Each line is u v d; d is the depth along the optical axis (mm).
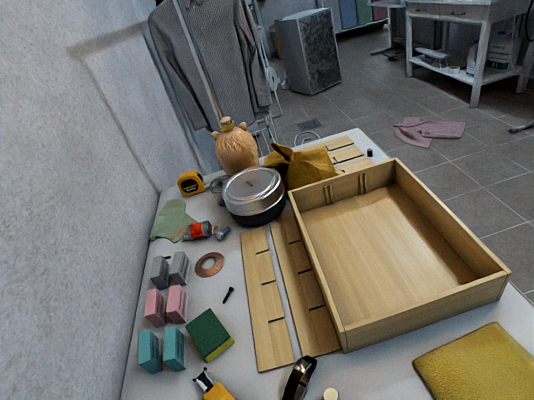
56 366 382
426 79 3010
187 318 571
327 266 575
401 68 3427
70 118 589
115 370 494
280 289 570
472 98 2314
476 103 2320
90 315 481
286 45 3258
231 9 1298
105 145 710
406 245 561
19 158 427
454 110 2387
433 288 478
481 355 381
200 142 1972
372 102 2881
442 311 420
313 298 530
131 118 922
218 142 820
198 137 1954
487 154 1857
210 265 667
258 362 464
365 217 647
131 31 1154
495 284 403
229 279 622
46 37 578
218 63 1465
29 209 420
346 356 440
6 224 374
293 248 636
